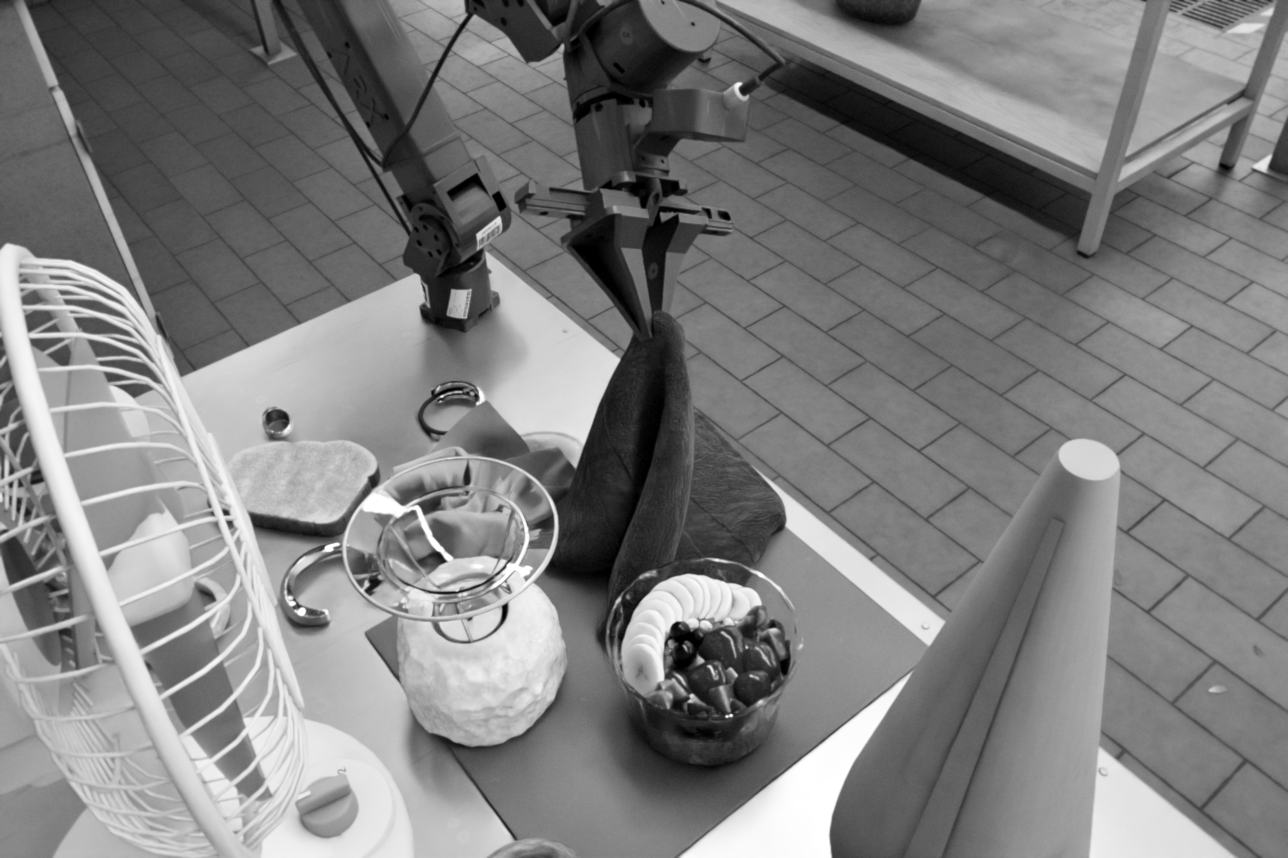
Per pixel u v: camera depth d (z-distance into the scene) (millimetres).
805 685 703
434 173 885
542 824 640
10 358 346
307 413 913
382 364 956
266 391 935
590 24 662
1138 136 2511
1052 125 2559
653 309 709
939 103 2666
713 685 627
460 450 809
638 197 689
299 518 806
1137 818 634
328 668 728
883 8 2953
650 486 704
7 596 409
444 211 890
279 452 858
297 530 812
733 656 638
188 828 546
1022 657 461
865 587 763
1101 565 435
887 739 558
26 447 746
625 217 671
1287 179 2742
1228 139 2751
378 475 846
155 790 519
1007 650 462
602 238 708
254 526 822
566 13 706
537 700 666
